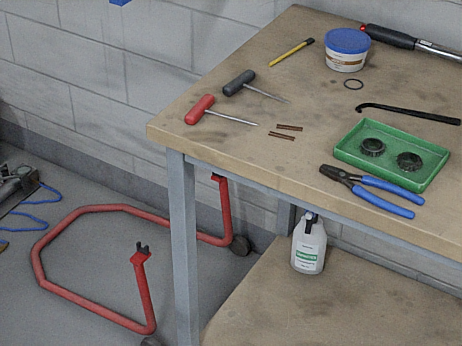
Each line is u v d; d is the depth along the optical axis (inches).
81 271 86.76
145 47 79.61
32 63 92.20
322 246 74.87
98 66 85.64
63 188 98.69
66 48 86.89
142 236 91.71
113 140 92.29
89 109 91.29
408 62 57.90
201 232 89.55
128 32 79.68
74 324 80.43
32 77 93.92
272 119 51.11
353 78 55.54
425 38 60.98
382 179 46.15
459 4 57.55
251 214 86.20
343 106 52.62
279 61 57.47
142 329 77.13
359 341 70.76
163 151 88.22
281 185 46.71
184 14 73.86
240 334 71.20
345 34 56.48
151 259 88.60
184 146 49.57
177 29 75.57
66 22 84.19
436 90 54.69
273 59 57.70
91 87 88.58
